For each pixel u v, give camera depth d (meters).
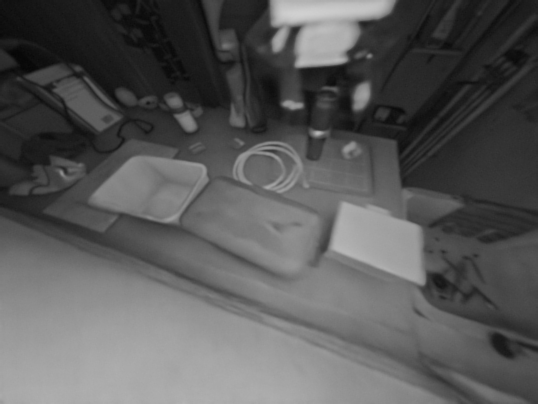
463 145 0.816
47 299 0.106
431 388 0.177
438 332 0.300
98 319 0.104
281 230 0.209
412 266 0.216
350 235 0.240
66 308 0.104
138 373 0.075
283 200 0.231
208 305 0.208
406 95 1.237
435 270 0.509
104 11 0.964
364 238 0.237
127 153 0.449
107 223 0.334
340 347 0.199
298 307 0.258
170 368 0.085
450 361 0.279
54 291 0.118
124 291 0.160
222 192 0.241
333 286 0.273
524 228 0.436
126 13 0.977
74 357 0.072
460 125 0.775
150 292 0.182
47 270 0.147
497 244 0.509
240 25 1.240
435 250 0.542
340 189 0.378
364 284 0.274
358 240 0.236
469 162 0.759
